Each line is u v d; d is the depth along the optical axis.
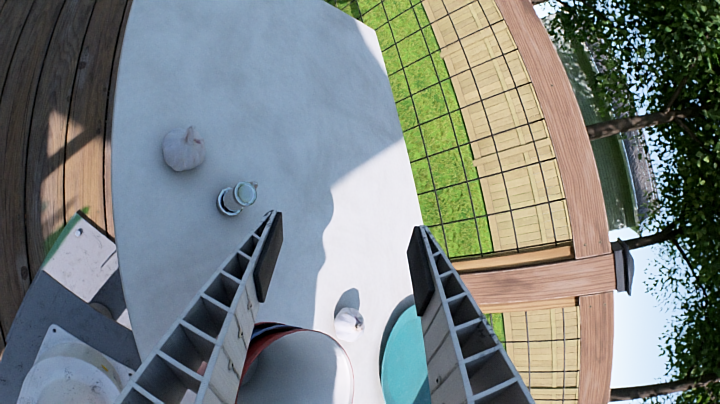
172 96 0.289
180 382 0.057
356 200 0.507
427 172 3.293
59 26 0.564
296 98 0.447
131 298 0.219
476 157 4.981
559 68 0.515
